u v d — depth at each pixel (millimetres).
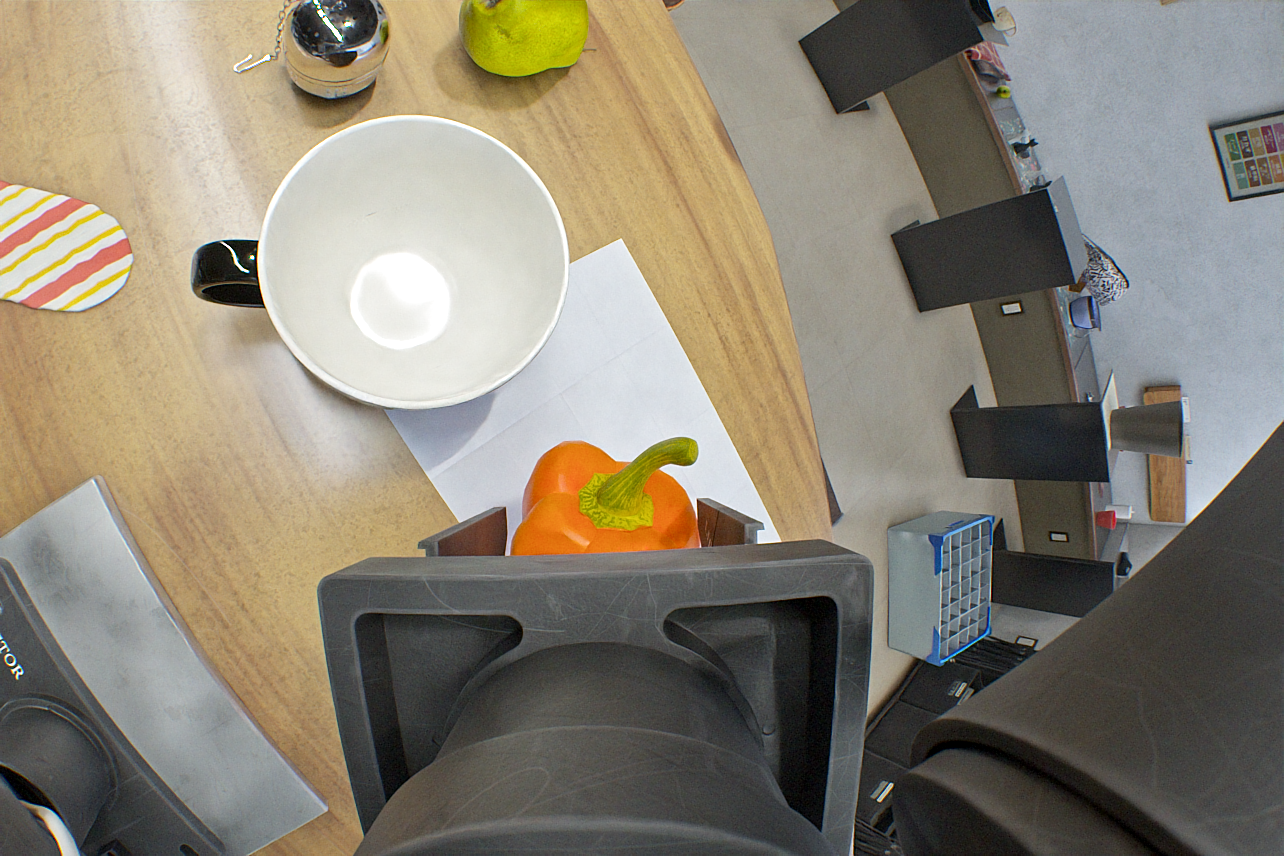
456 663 101
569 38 239
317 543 233
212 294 176
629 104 317
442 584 88
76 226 170
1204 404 1803
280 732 218
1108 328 2122
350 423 242
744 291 358
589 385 302
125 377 189
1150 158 1548
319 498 234
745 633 102
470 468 270
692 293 337
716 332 345
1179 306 1745
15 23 130
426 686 101
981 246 1712
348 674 88
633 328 316
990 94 1773
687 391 333
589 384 302
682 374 332
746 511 355
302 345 190
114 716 170
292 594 226
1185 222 1548
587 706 63
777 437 370
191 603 202
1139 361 2043
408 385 233
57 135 159
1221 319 1579
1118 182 1736
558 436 293
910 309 2058
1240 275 1416
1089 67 1550
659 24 330
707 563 91
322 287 221
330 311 225
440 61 258
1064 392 2122
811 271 1756
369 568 94
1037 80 1785
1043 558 2073
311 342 207
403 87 249
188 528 203
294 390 229
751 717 88
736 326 354
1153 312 1876
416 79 252
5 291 152
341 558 238
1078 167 1863
